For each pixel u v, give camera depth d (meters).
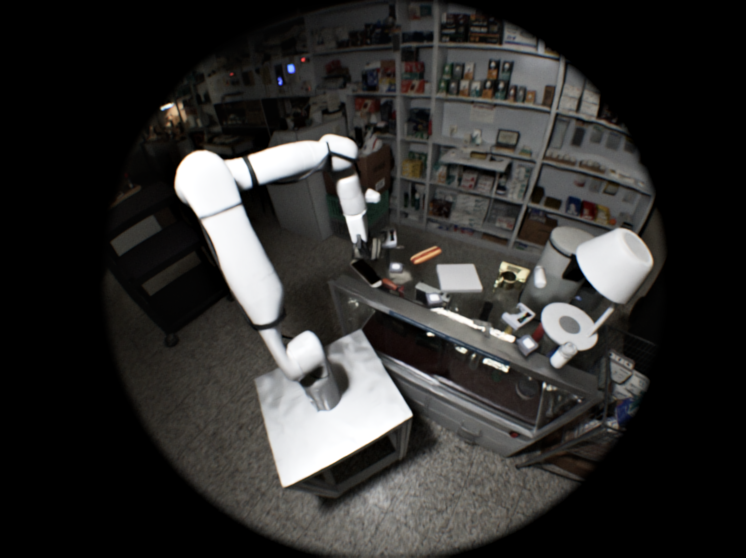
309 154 0.511
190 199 0.364
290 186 2.472
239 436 1.394
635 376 0.902
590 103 1.407
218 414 1.486
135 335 1.935
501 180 2.228
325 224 2.758
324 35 1.982
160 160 4.747
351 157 0.565
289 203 2.660
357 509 1.133
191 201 0.366
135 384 1.597
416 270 2.402
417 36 1.692
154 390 1.580
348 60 2.255
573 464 1.085
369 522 1.087
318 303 2.150
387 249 1.340
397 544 1.005
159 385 1.612
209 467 1.249
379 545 1.004
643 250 0.516
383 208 2.681
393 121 2.244
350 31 1.876
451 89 1.844
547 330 0.756
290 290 2.276
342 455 0.669
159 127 5.084
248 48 2.391
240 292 0.453
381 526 1.072
